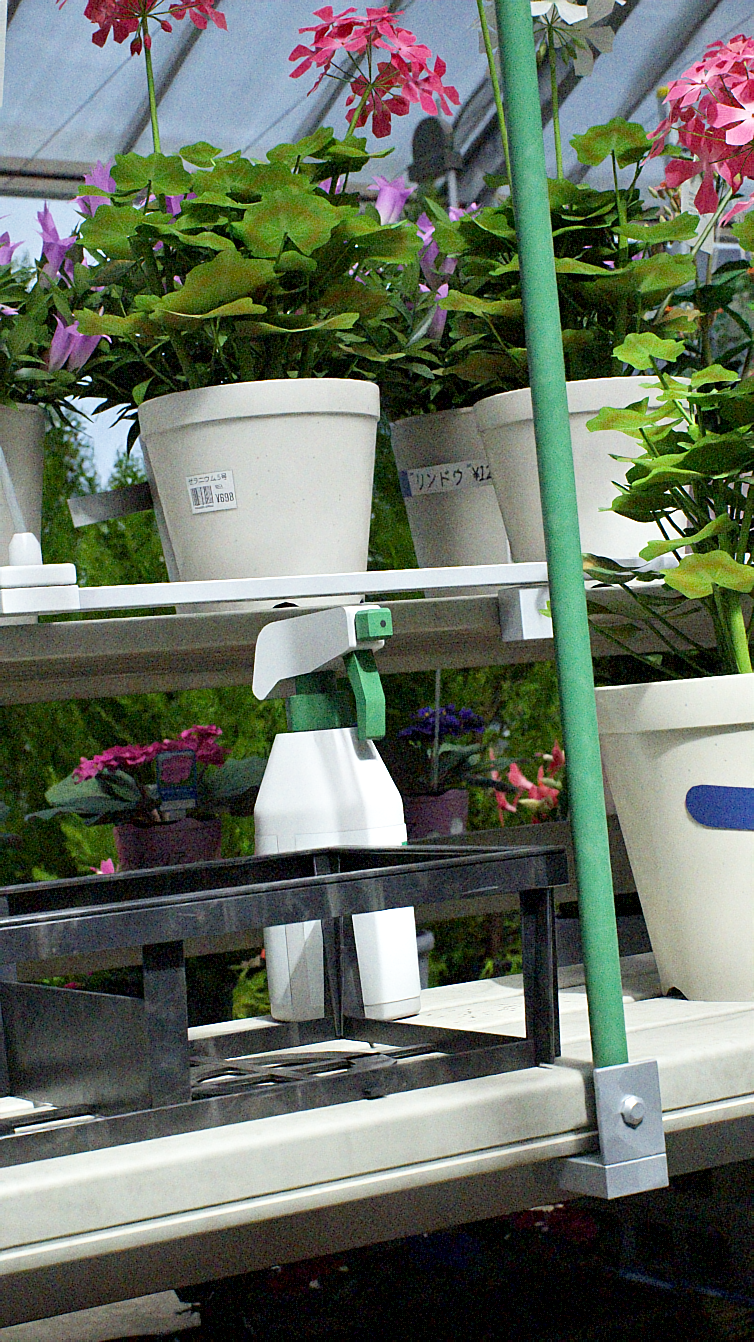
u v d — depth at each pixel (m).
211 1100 0.956
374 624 1.223
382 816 1.235
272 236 1.410
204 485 1.420
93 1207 0.896
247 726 3.680
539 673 4.046
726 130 1.304
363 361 1.847
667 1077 1.038
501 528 1.871
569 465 1.006
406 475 1.916
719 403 2.052
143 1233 0.906
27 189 6.979
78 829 3.652
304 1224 1.394
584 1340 2.428
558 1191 1.487
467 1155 0.984
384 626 1.227
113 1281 1.330
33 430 1.676
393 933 1.234
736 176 1.300
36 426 1.681
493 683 4.228
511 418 1.555
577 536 1.007
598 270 1.531
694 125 1.318
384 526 4.046
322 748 1.242
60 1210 0.889
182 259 1.486
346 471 1.433
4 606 1.250
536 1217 2.537
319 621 1.246
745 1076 1.060
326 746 1.242
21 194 7.022
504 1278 2.434
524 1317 2.654
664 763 1.186
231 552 1.421
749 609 1.575
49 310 1.717
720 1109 1.052
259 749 3.672
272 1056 1.117
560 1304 2.501
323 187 1.803
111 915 0.923
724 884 1.180
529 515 1.565
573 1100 1.011
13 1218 0.879
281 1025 1.167
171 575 1.802
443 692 4.044
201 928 0.943
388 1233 1.423
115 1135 0.934
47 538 4.127
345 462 1.432
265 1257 1.379
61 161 7.055
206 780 2.191
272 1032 1.164
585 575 1.453
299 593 1.350
